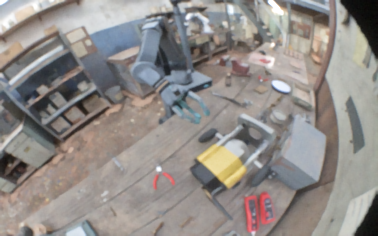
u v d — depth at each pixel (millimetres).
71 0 1012
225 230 283
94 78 2312
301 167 218
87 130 2193
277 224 227
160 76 396
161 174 509
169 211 395
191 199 406
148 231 354
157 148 601
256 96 642
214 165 371
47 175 1711
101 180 553
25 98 1490
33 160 1648
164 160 550
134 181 515
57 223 415
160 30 430
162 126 683
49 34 1065
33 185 1623
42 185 1587
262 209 272
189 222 346
